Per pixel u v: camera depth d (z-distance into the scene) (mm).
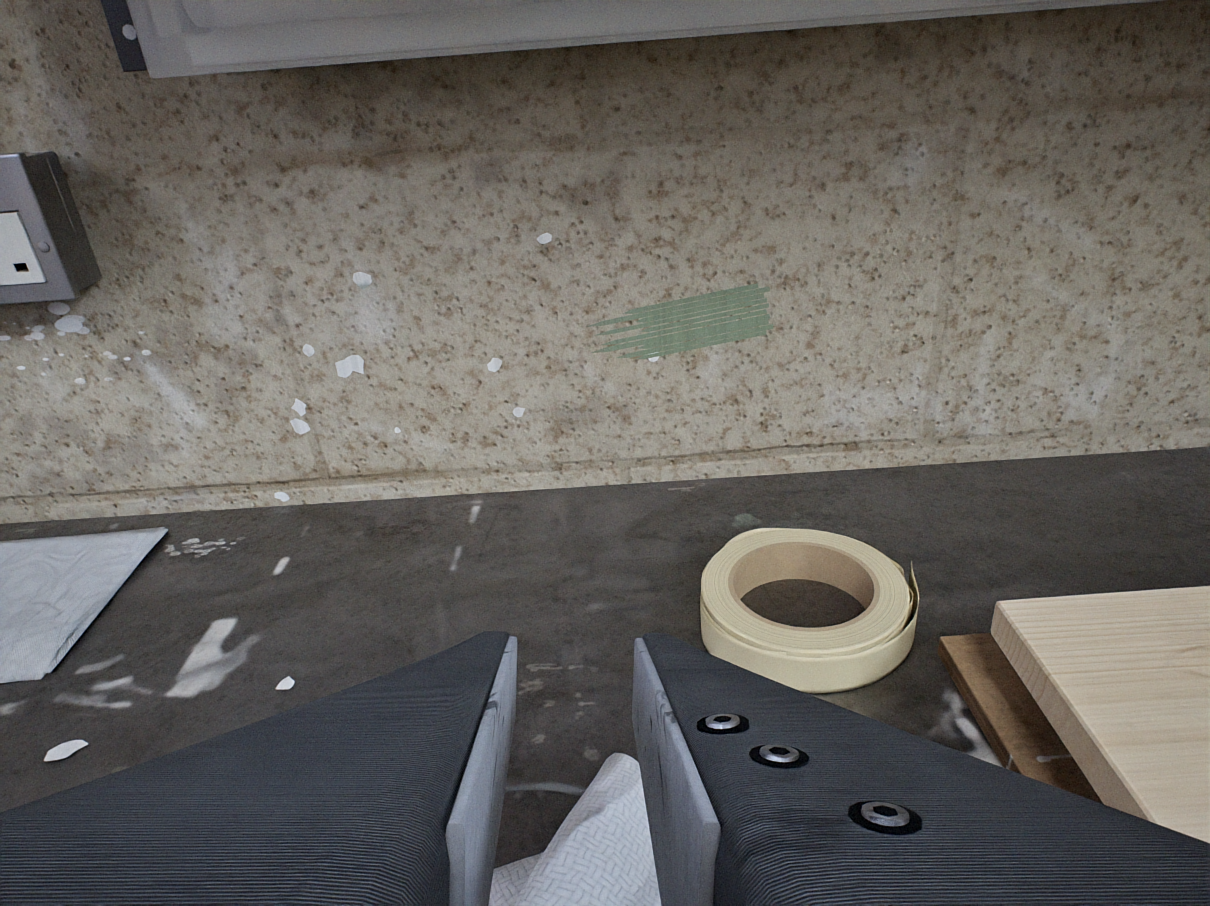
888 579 440
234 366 562
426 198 511
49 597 517
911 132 495
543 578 506
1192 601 365
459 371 565
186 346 555
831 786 59
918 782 60
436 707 75
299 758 62
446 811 56
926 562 493
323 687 432
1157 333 557
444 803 57
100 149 495
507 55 473
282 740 66
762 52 474
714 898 55
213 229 518
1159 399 580
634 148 498
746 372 568
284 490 609
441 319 548
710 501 575
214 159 499
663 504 575
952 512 541
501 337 554
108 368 562
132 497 611
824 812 55
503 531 558
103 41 468
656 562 513
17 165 462
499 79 479
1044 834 52
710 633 425
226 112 486
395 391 572
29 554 566
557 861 262
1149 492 546
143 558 559
